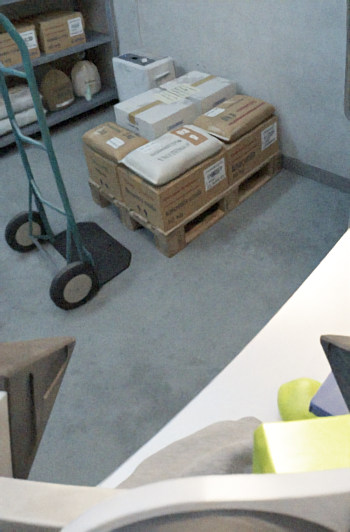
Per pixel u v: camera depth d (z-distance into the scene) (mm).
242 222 1818
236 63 2202
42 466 861
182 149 1657
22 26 2488
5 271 1578
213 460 237
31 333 1292
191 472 232
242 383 344
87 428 976
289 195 1969
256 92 2165
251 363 364
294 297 437
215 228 1794
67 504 50
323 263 481
